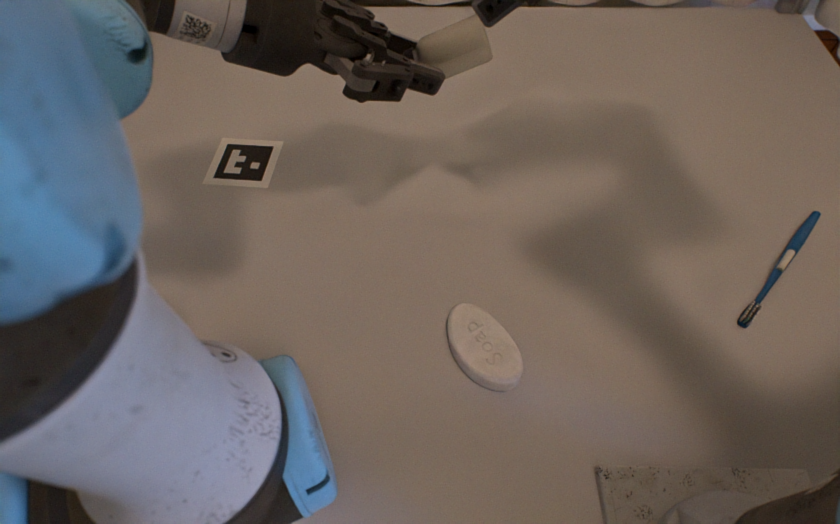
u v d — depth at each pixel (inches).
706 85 28.66
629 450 17.64
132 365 5.31
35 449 4.90
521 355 19.65
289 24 13.47
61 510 9.15
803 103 27.72
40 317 3.79
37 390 4.06
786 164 25.18
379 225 23.28
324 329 20.35
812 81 28.77
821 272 21.64
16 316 3.25
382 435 18.00
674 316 20.53
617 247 22.47
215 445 7.76
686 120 27.05
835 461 17.38
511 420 18.26
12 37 2.87
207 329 20.40
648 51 30.49
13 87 2.66
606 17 32.55
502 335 19.02
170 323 6.25
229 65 30.10
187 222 23.48
